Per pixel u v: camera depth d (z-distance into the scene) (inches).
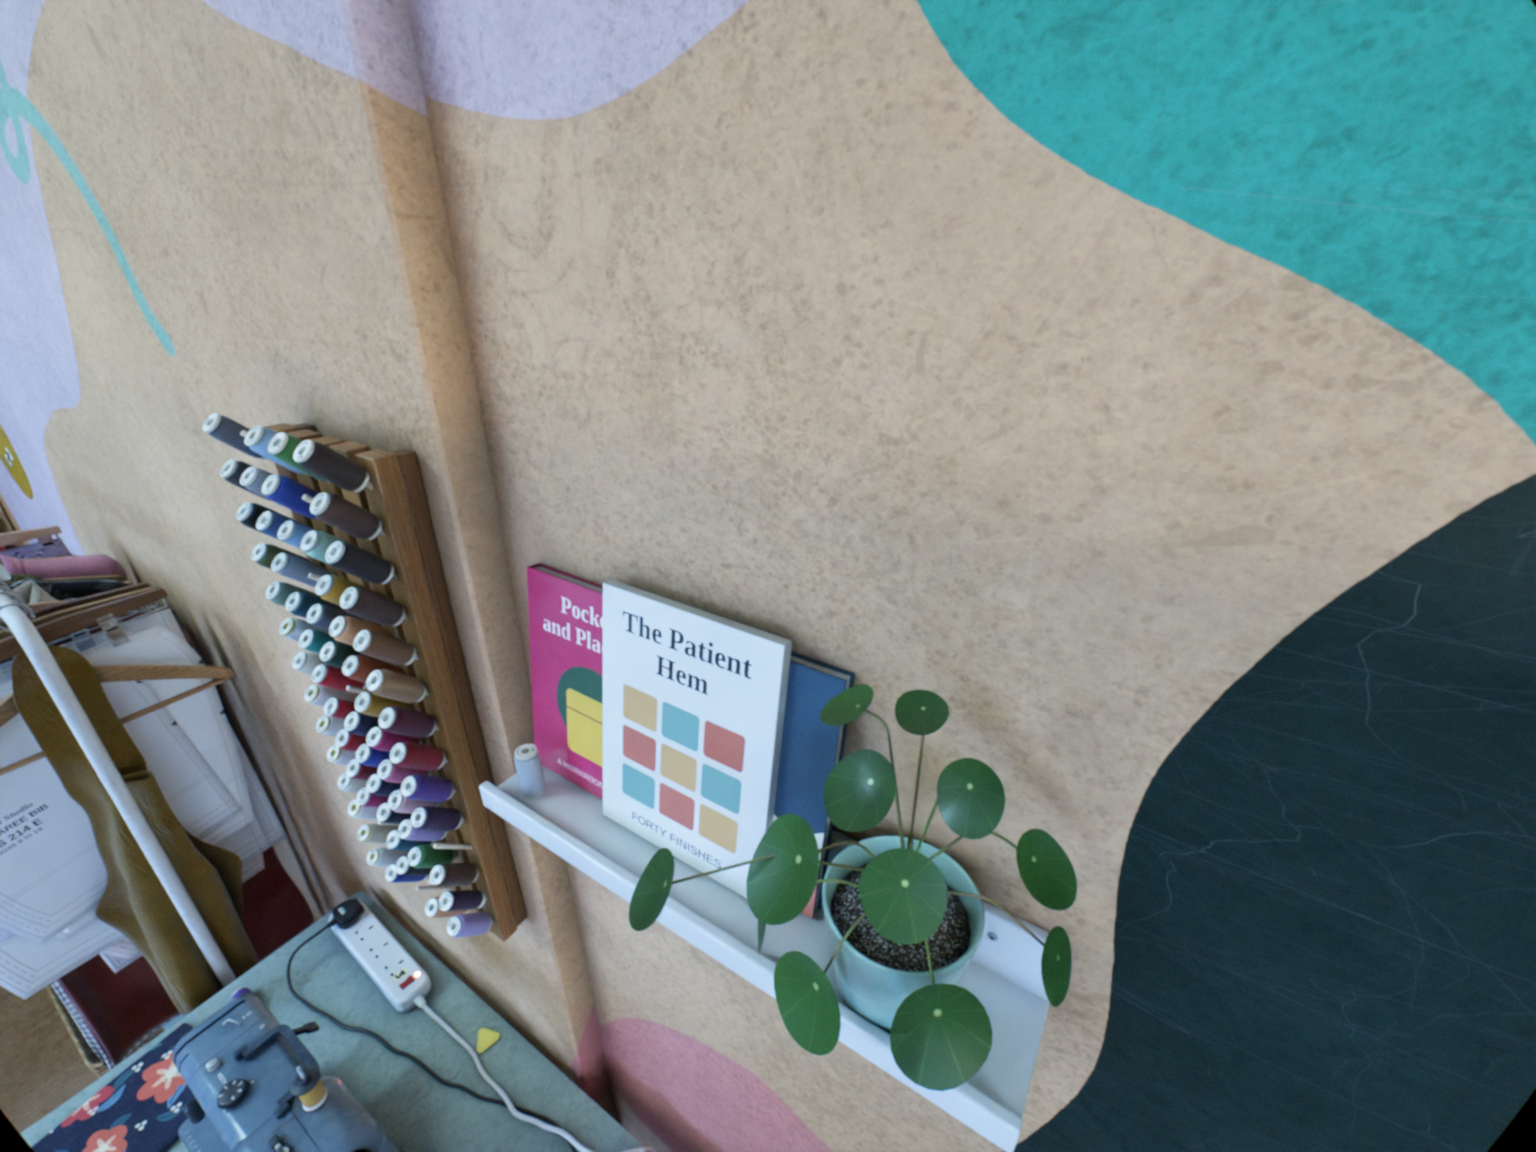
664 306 18.53
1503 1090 13.71
